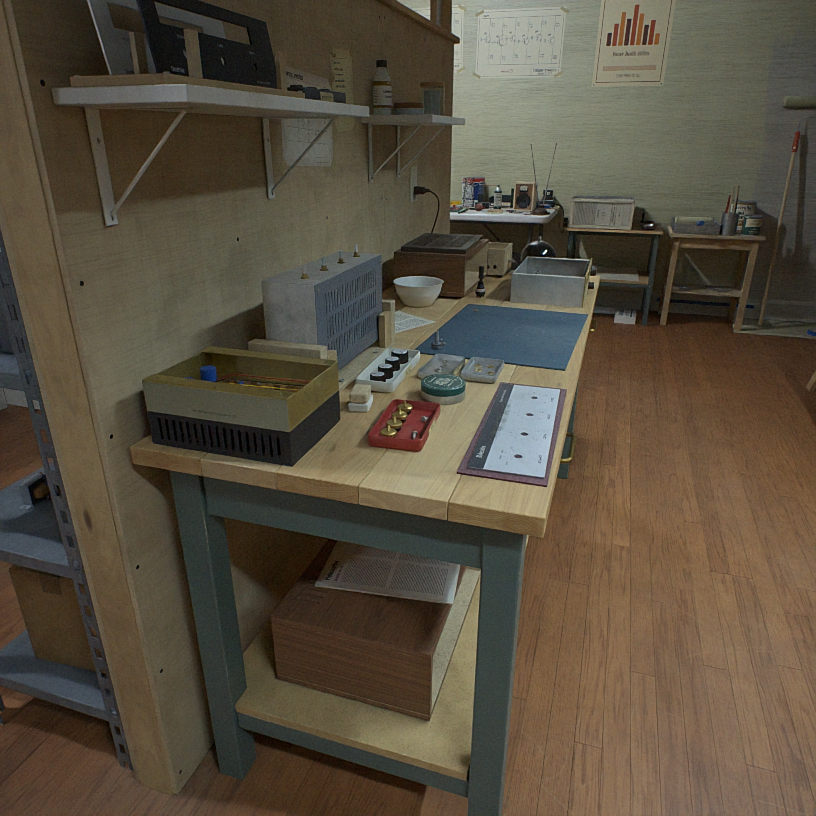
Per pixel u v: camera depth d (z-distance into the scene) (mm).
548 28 4256
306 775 1273
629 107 4280
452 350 1376
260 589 1450
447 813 1202
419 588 1243
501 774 1024
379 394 1150
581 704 1433
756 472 2431
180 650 1178
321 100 1102
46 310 865
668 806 1214
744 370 3501
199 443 934
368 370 1227
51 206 799
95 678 1313
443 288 1827
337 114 1086
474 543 882
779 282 4388
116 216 891
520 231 4809
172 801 1223
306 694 1214
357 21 1571
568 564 1905
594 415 2931
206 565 1058
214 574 1069
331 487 862
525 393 1139
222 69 867
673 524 2103
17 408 3006
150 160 827
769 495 2274
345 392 1159
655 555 1946
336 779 1265
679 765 1294
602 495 2274
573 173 4542
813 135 4019
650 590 1795
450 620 1373
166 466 946
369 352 1338
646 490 2306
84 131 828
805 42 3860
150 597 1075
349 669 1165
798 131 3997
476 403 1111
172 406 924
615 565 1900
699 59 4059
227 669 1150
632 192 4468
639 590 1795
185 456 927
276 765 1294
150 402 935
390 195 1944
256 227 1248
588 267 1821
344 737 1127
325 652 1168
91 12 761
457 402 1108
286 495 958
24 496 1274
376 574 1283
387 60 1788
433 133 2287
